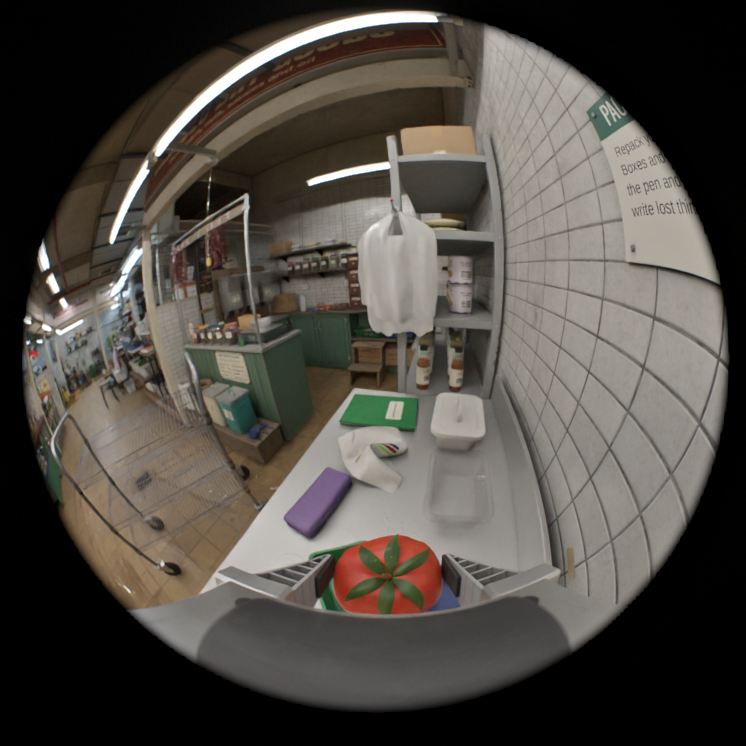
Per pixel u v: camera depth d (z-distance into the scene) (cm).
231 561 21.4
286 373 168.8
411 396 73.5
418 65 25.5
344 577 6.9
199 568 54.2
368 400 70.0
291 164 237.6
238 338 173.6
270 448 151.8
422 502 36.5
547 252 30.9
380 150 205.0
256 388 157.4
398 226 64.5
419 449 50.5
